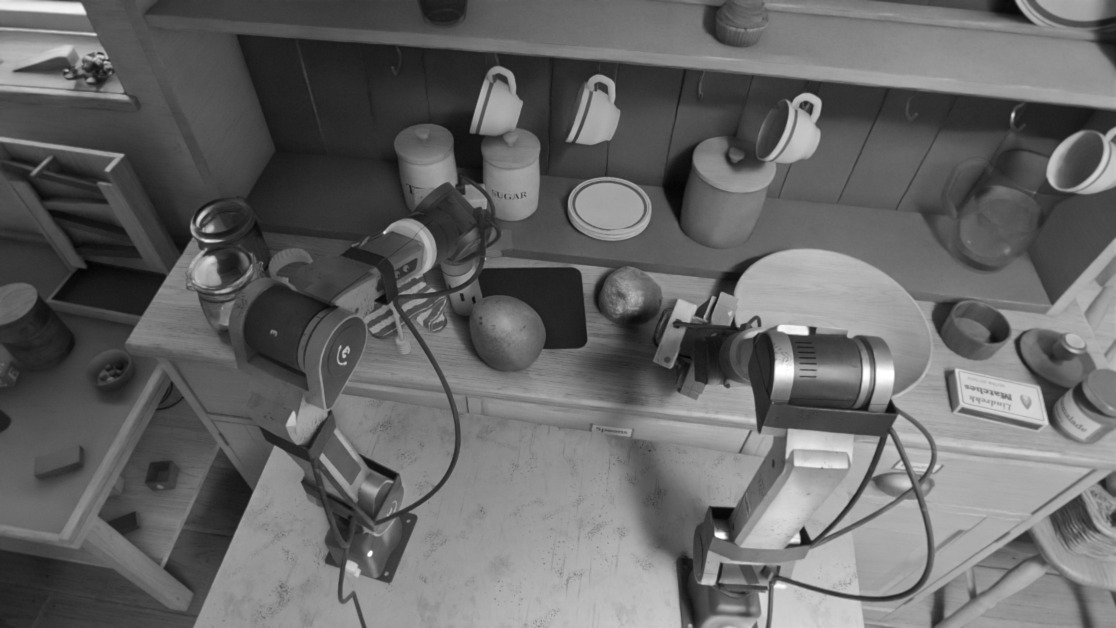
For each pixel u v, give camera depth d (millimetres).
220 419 1231
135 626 1584
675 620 794
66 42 1382
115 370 1367
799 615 798
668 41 862
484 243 703
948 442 947
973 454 956
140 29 909
